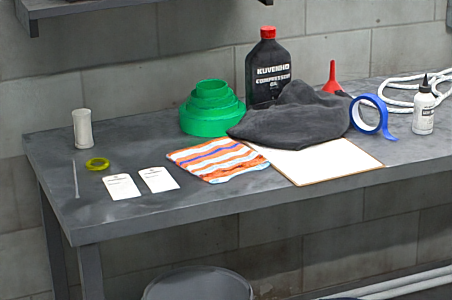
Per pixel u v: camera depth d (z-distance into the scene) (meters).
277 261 2.848
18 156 2.335
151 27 2.331
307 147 2.240
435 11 2.673
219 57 2.452
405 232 3.015
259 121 2.261
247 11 2.424
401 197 2.941
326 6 2.516
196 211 1.997
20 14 2.090
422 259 3.101
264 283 2.866
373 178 2.160
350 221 2.898
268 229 2.779
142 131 2.323
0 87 2.230
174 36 2.370
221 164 2.140
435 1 2.657
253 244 2.781
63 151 2.219
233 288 2.535
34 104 2.290
